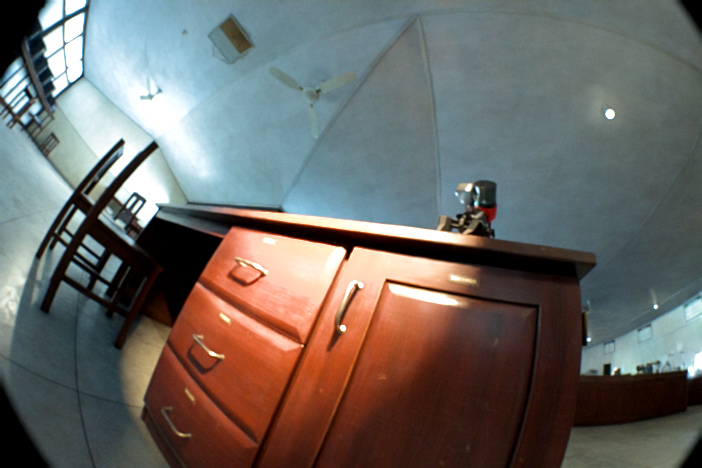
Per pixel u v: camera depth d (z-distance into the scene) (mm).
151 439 242
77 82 1737
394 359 282
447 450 183
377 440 214
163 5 1136
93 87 2278
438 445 191
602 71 938
